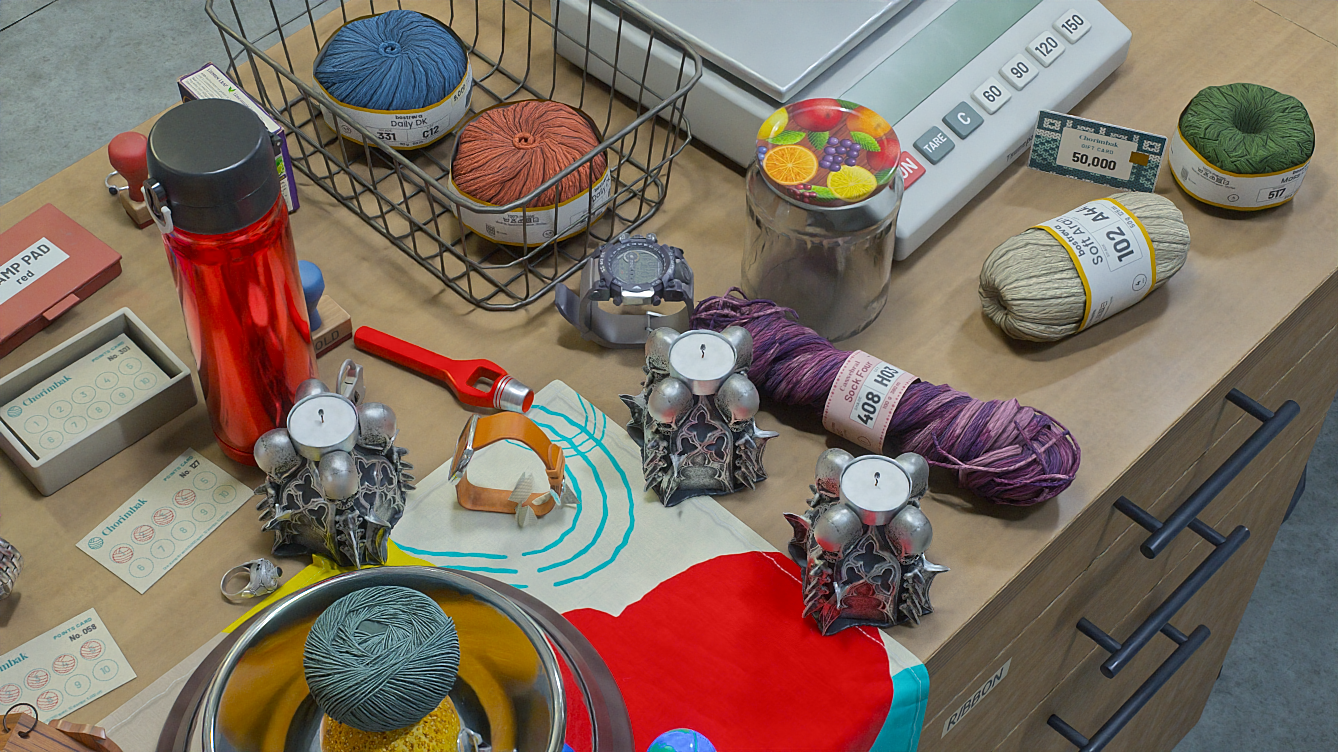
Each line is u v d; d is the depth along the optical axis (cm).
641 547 115.3
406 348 123.3
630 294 119.4
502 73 141.4
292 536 114.6
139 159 126.9
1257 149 129.5
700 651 110.9
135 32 280.6
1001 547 115.8
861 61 132.6
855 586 109.5
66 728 98.6
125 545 115.0
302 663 106.9
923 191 128.9
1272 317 127.5
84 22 281.8
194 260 105.1
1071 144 133.2
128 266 129.2
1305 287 129.2
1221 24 145.9
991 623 124.2
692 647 111.0
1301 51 144.1
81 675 109.5
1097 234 123.1
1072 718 157.0
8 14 282.7
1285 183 130.8
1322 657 216.9
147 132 137.2
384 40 133.4
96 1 284.8
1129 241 123.3
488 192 125.5
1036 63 136.3
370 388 122.9
